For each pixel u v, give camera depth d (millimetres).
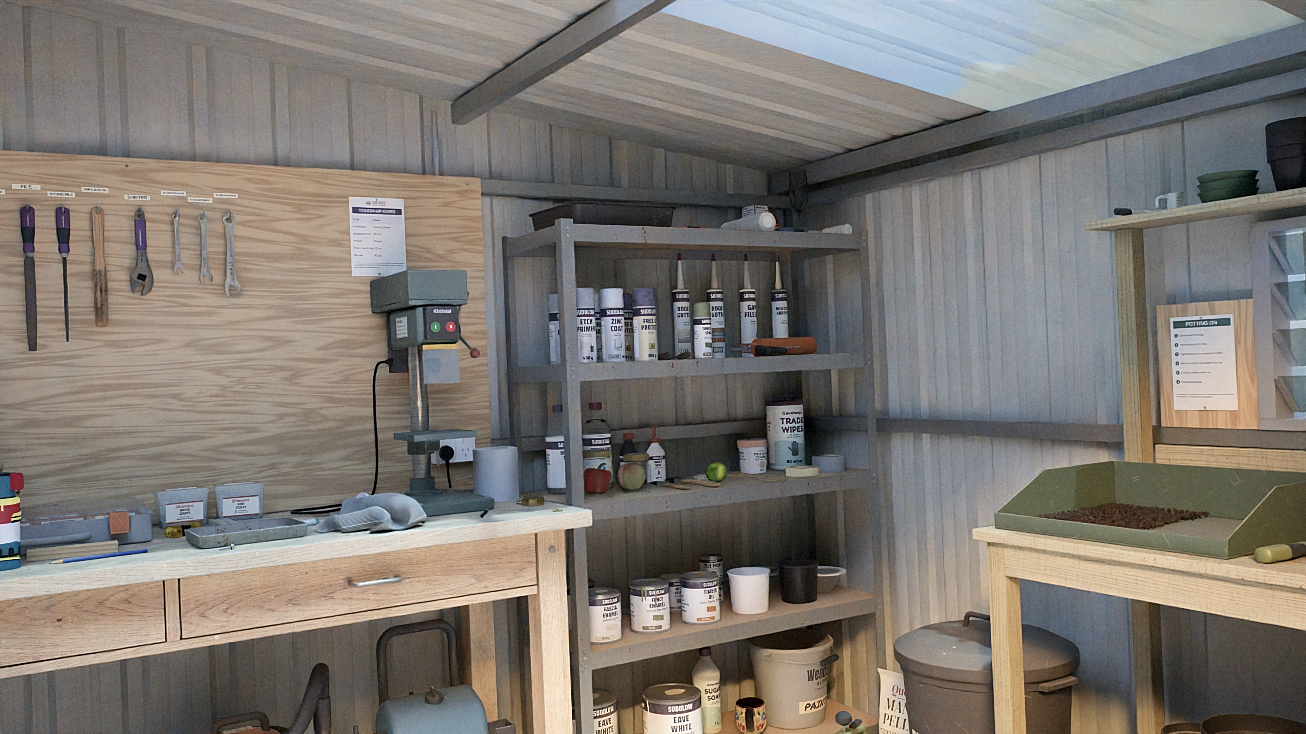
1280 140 2107
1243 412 2319
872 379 3267
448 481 2898
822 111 2925
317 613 2237
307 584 2229
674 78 2764
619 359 2895
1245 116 2338
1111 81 2498
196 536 2161
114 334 2541
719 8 2272
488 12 2377
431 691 2545
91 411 2511
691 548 3437
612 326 2892
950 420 3050
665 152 3423
